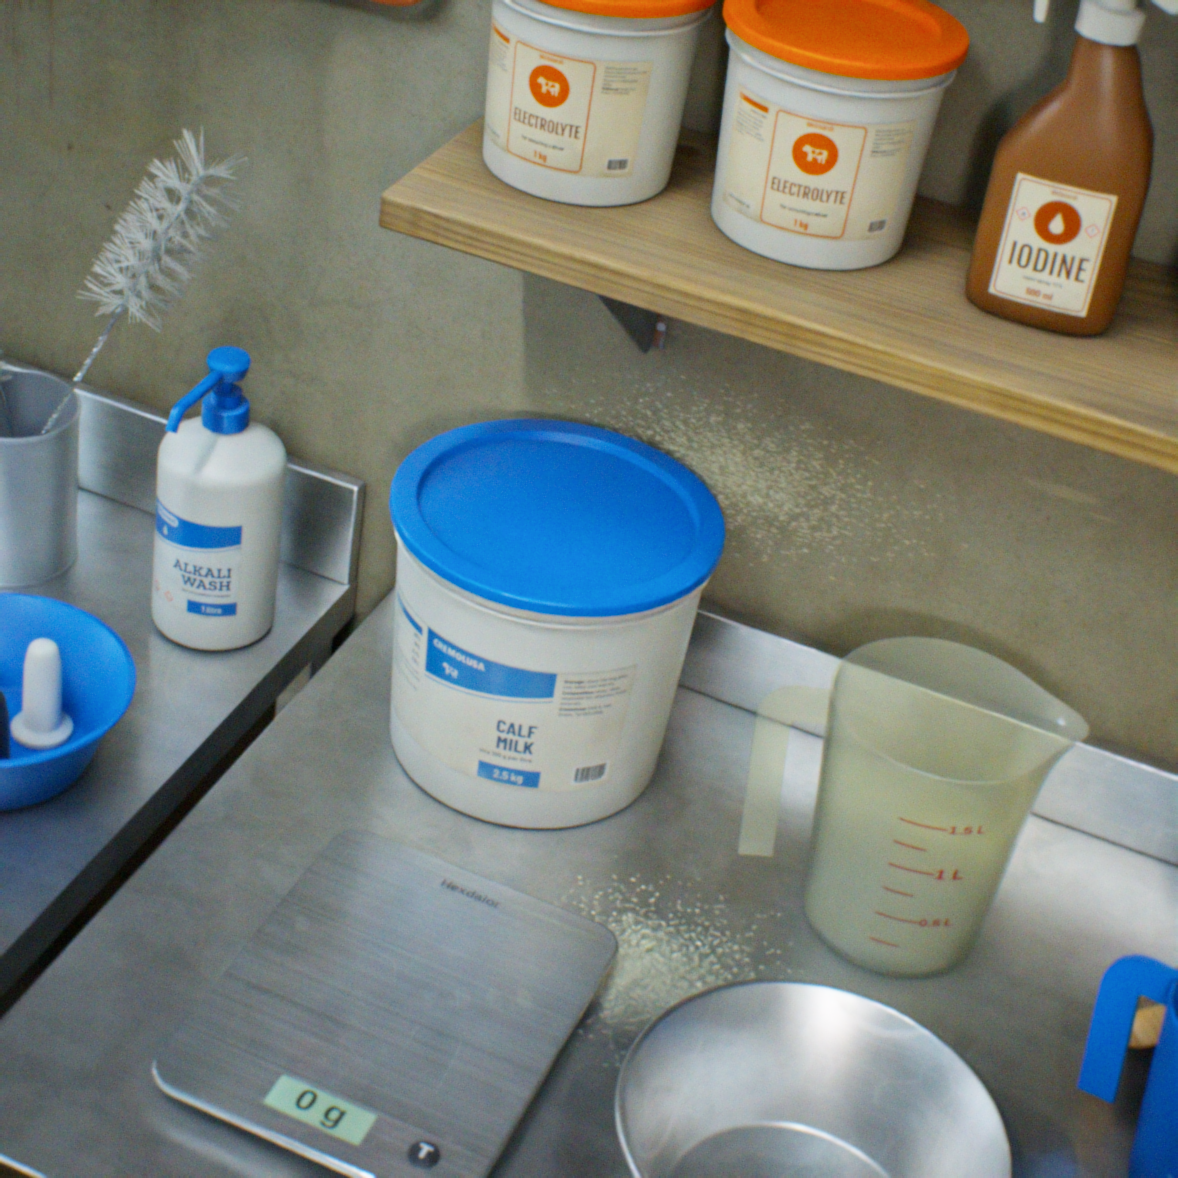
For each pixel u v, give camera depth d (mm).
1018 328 1301
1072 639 1541
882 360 1264
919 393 1263
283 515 1762
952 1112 1262
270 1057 1295
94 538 1781
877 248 1337
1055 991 1444
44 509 1690
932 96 1297
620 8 1291
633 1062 1234
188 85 1646
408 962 1373
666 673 1496
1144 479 1470
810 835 1547
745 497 1600
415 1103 1279
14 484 1667
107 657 1569
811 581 1607
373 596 1778
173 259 1719
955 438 1514
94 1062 1300
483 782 1501
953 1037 1398
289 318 1698
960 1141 1252
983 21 1387
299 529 1762
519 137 1359
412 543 1446
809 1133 1313
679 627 1478
